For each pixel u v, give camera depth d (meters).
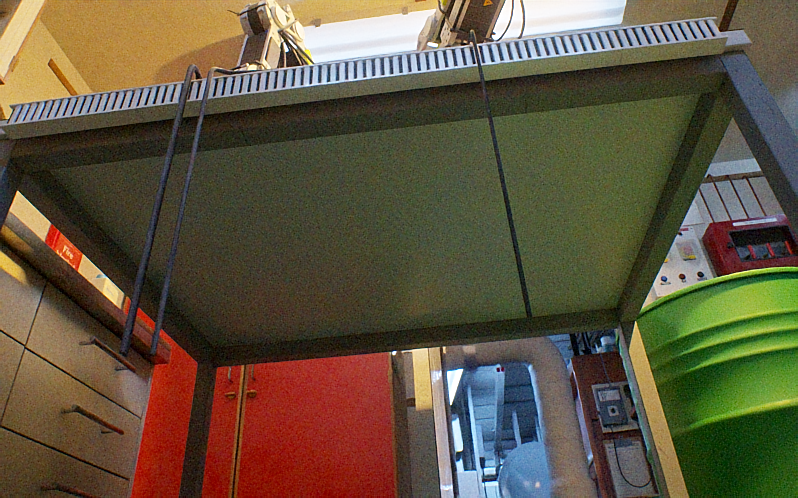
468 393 5.321
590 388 3.763
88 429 1.272
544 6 2.105
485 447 7.298
